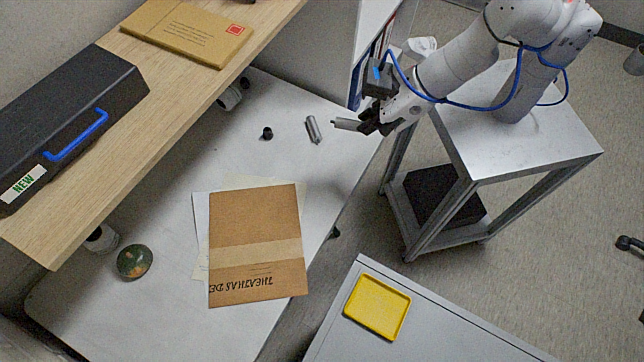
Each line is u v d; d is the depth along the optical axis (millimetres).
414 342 685
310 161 968
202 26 673
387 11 1109
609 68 2209
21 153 473
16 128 491
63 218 494
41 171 498
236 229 863
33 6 551
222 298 785
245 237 854
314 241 859
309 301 1483
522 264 1588
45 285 790
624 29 2247
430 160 1839
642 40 2244
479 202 1450
